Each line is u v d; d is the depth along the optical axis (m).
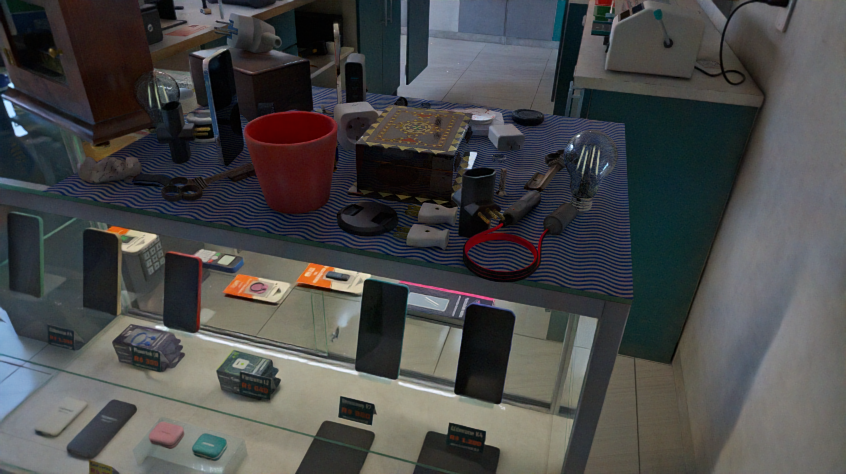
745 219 1.371
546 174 0.781
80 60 0.768
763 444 1.056
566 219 0.657
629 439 1.581
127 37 0.807
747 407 1.161
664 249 1.638
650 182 1.551
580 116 1.515
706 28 2.002
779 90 1.291
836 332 0.868
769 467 1.015
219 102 0.747
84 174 0.742
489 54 5.029
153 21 1.556
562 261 0.617
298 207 0.676
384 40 3.387
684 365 1.687
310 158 0.640
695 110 1.428
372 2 3.101
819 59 1.103
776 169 1.227
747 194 1.387
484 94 4.087
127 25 0.801
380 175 0.717
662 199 1.565
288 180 0.649
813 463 0.869
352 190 0.731
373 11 3.138
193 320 1.013
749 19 1.631
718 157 1.470
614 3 1.798
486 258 0.618
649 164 1.527
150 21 1.545
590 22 2.031
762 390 1.102
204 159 0.808
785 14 1.310
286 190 0.658
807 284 0.991
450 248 0.632
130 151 0.824
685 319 1.744
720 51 1.375
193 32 1.731
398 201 0.719
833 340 0.873
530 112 0.981
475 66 4.693
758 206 1.297
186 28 1.772
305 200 0.673
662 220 1.596
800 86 1.173
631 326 1.799
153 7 1.566
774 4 1.311
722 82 1.451
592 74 1.477
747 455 1.120
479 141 0.893
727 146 1.450
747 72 1.537
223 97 0.757
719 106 1.408
